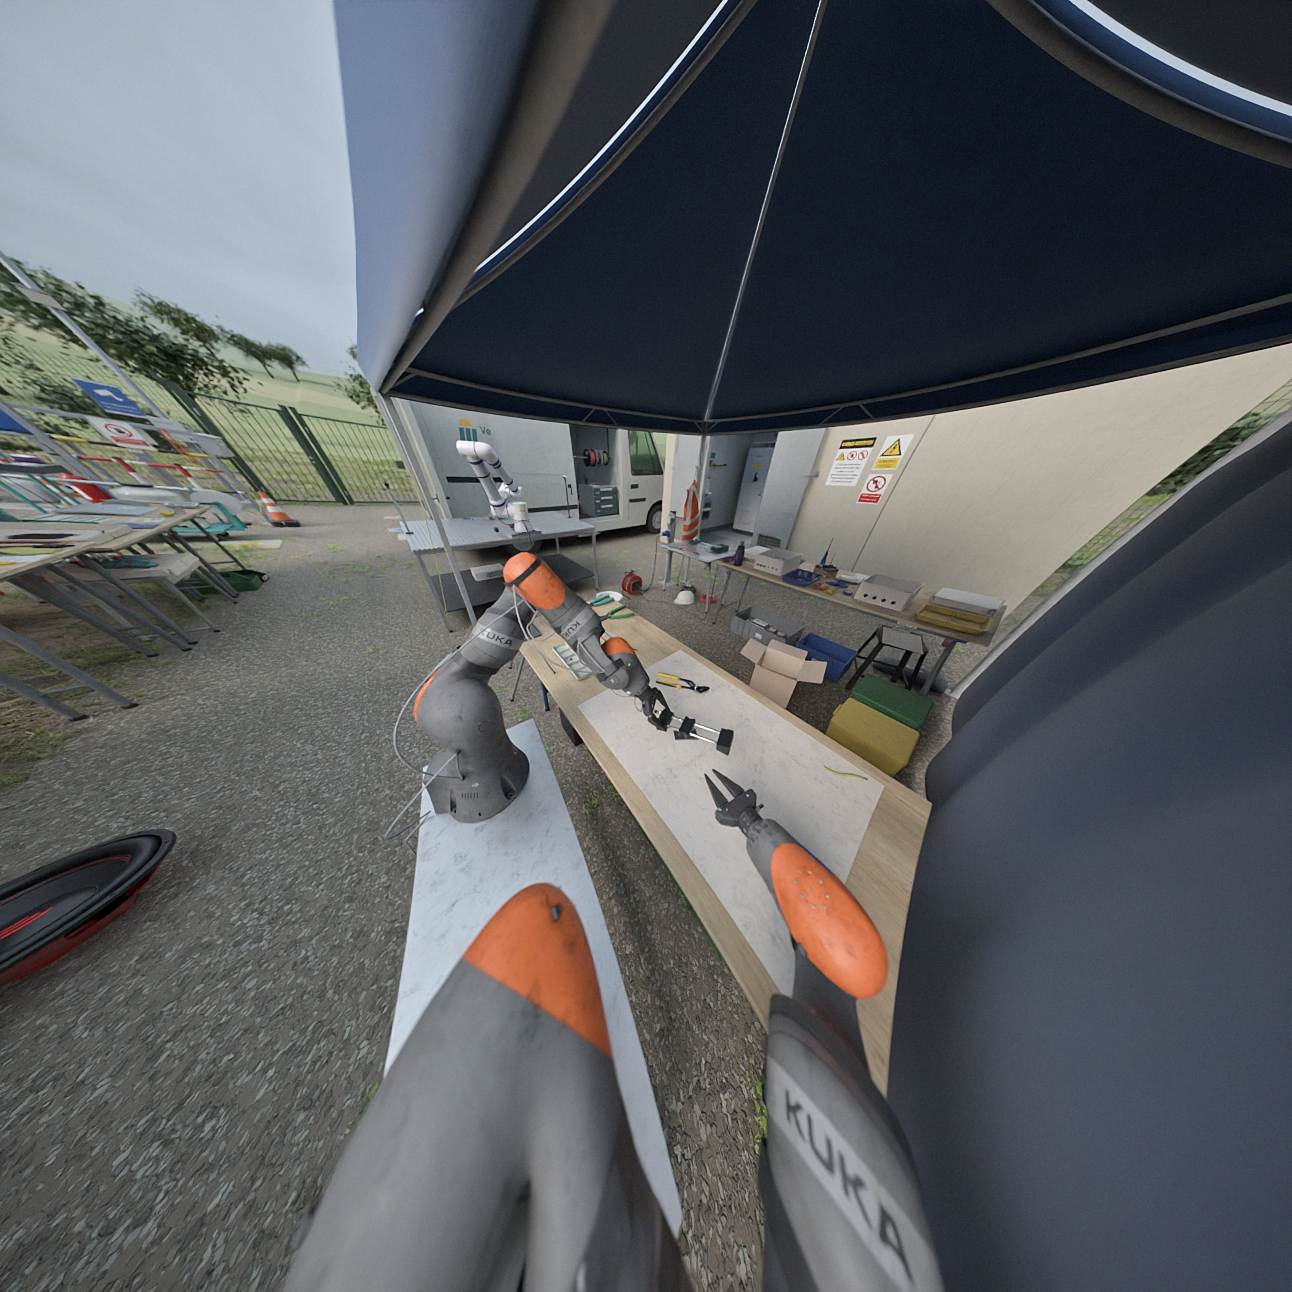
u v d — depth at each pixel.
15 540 2.327
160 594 3.528
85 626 2.955
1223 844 0.502
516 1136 0.326
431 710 0.706
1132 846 0.629
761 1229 0.898
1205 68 1.210
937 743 2.026
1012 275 1.572
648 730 1.065
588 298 1.667
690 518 3.709
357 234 0.660
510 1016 0.346
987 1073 0.592
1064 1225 0.474
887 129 1.364
